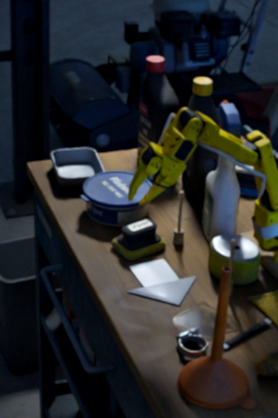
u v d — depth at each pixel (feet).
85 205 5.795
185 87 12.364
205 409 4.141
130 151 6.523
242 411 4.137
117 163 6.343
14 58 10.351
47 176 6.124
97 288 4.979
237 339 4.587
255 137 4.869
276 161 6.365
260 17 12.090
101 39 17.062
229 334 4.660
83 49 16.515
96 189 5.635
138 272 5.122
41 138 11.267
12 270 8.499
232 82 11.795
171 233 5.536
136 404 4.537
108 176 5.797
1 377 8.375
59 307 5.301
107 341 4.906
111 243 5.402
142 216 5.628
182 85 12.155
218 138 4.639
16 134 10.834
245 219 5.728
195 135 4.560
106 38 17.126
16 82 10.441
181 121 4.615
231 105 5.186
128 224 5.584
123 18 18.306
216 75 11.994
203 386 4.157
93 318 5.131
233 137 4.848
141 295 4.939
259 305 4.867
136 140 13.064
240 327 4.718
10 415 7.919
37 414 7.953
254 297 4.932
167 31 11.695
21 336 8.158
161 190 4.728
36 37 10.469
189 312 4.819
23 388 8.255
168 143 4.607
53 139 13.028
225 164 5.198
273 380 4.343
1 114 13.747
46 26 10.215
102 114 11.713
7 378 8.368
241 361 4.466
